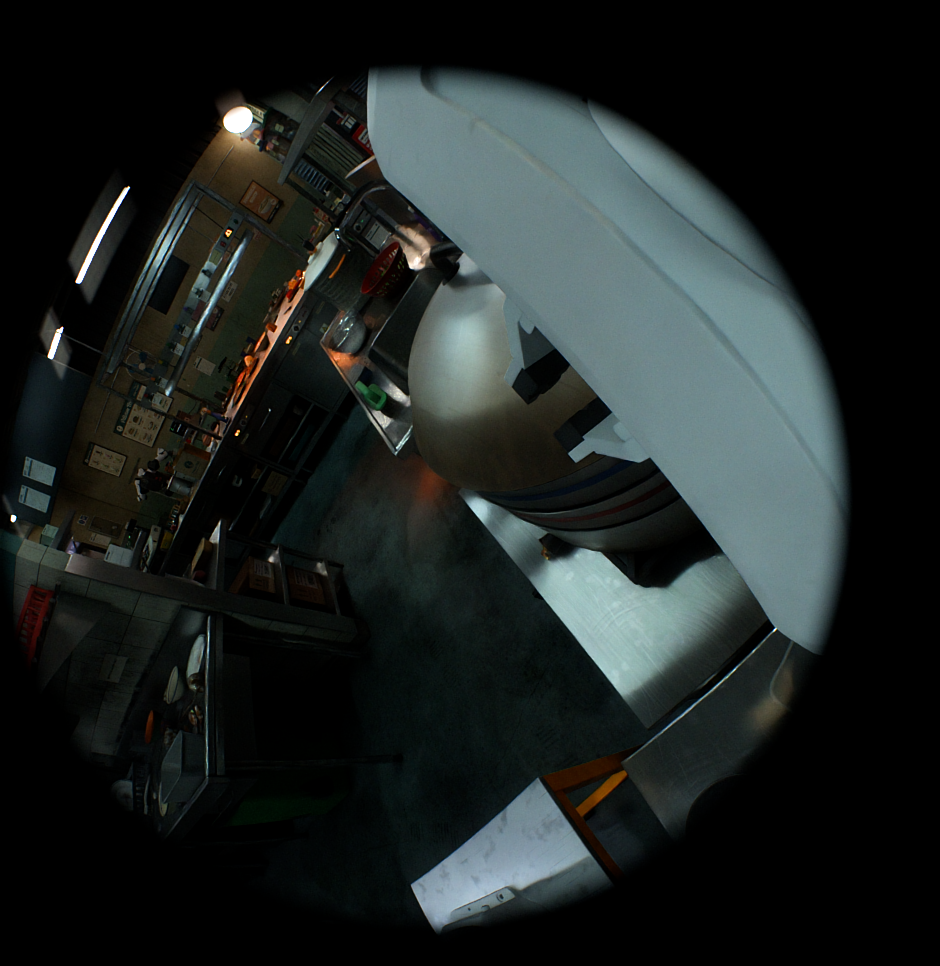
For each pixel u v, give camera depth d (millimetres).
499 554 1681
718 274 56
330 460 3512
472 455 435
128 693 1717
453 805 1392
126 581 1417
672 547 575
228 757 1248
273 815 1644
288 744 1822
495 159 75
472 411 407
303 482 3742
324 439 3822
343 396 3364
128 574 1449
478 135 74
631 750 792
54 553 1280
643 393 84
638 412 89
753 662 361
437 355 458
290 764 1329
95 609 1342
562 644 1328
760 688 346
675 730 394
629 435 107
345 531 2817
